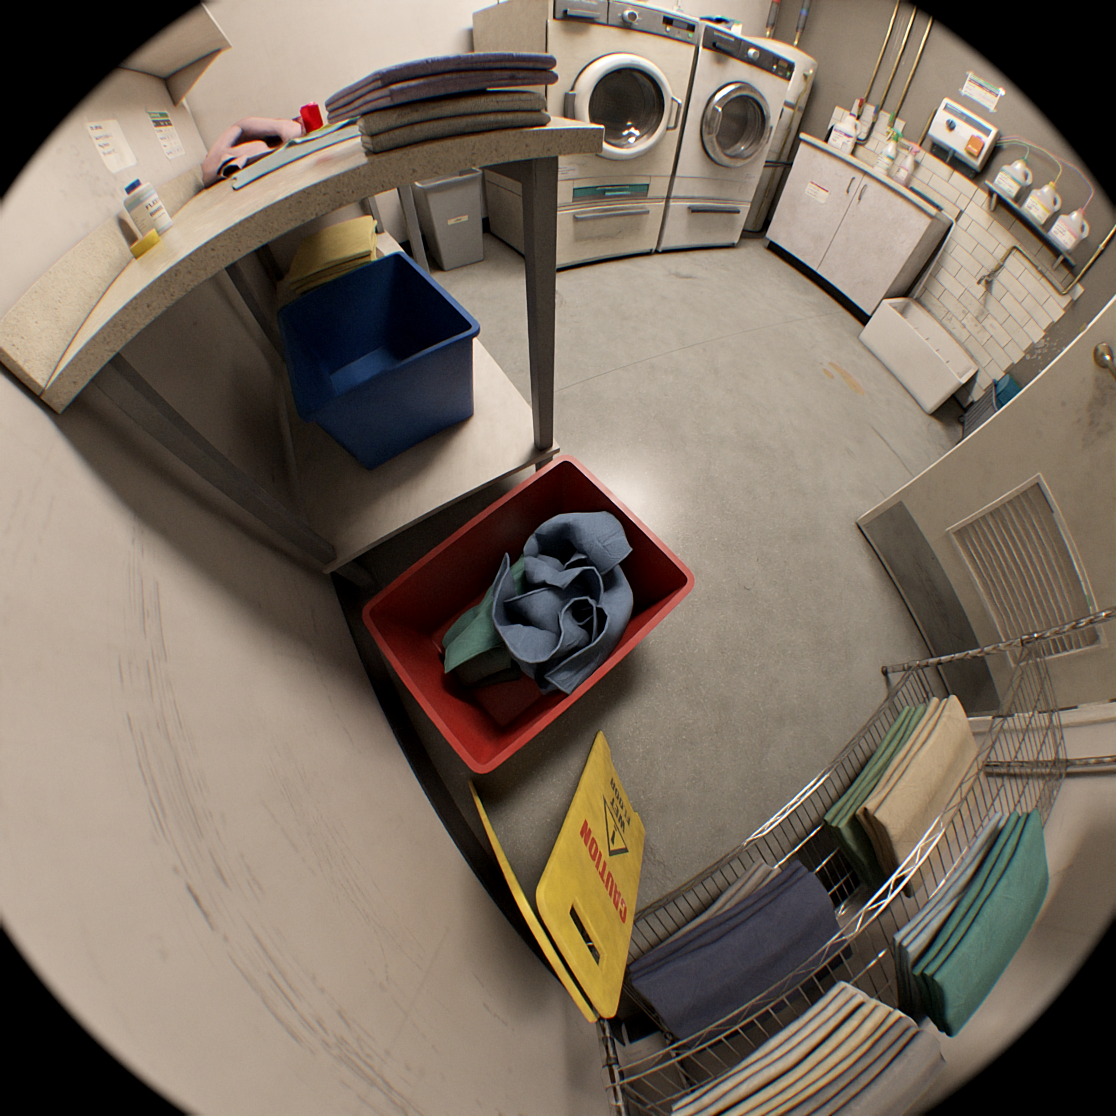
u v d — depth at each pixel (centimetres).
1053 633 34.0
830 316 155.9
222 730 30.4
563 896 29.9
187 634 31.7
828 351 142.4
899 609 98.7
